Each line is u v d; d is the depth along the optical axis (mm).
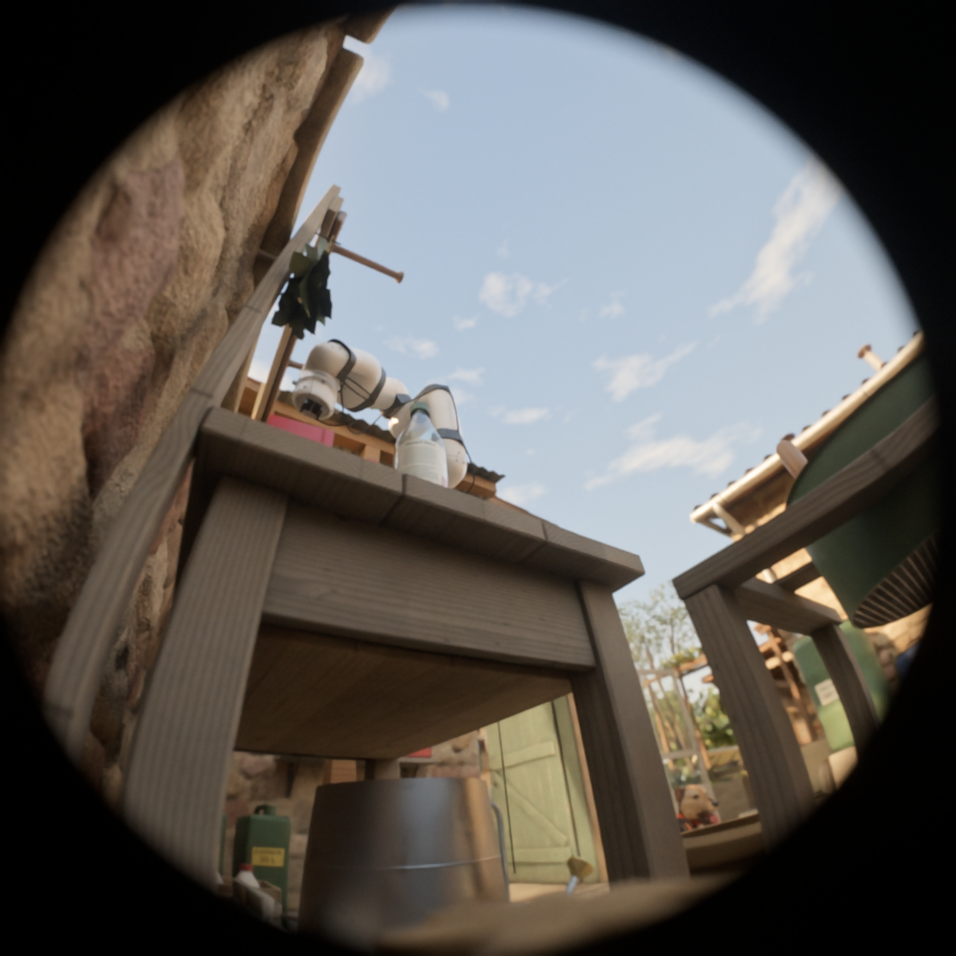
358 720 674
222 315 660
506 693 600
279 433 411
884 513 350
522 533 526
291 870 1633
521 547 547
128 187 209
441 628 448
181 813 231
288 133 551
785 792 308
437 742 866
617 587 656
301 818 1799
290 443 411
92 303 229
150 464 321
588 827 2676
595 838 2621
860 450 378
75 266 187
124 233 226
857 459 350
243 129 386
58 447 239
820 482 428
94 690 241
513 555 561
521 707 674
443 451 654
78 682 212
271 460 400
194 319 458
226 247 490
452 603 477
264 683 506
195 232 363
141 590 775
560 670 579
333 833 420
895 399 348
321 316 650
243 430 389
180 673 284
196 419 372
